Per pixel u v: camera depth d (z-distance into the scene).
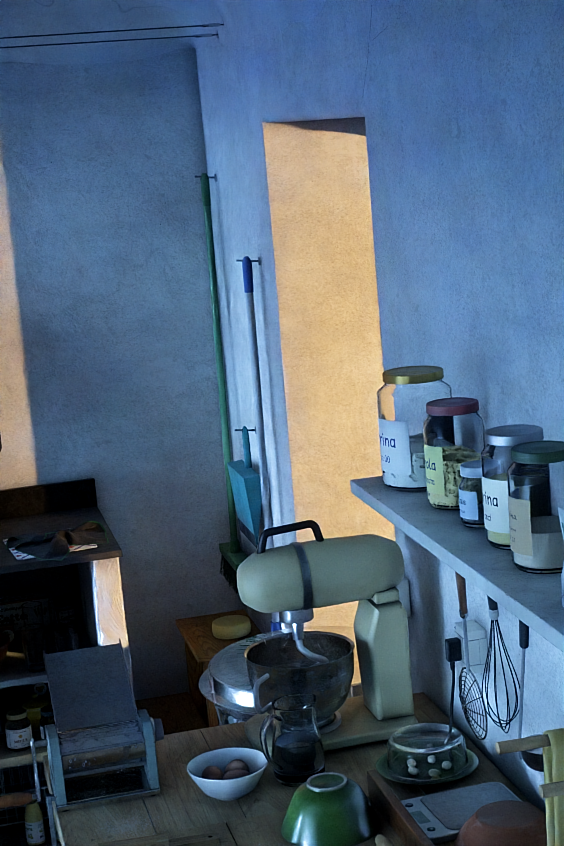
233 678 4.056
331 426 4.399
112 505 5.153
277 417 4.455
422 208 2.983
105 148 4.964
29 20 4.808
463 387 2.883
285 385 4.354
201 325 5.124
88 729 2.972
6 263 4.951
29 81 4.877
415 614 3.364
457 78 2.718
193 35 4.897
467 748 3.047
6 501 5.048
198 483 5.208
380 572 3.079
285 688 3.042
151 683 5.283
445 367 2.967
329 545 3.085
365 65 3.222
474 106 2.656
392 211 3.164
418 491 2.735
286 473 4.431
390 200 3.168
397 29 2.997
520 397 2.615
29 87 4.880
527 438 2.302
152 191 5.020
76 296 5.018
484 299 2.722
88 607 4.869
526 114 2.441
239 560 4.990
